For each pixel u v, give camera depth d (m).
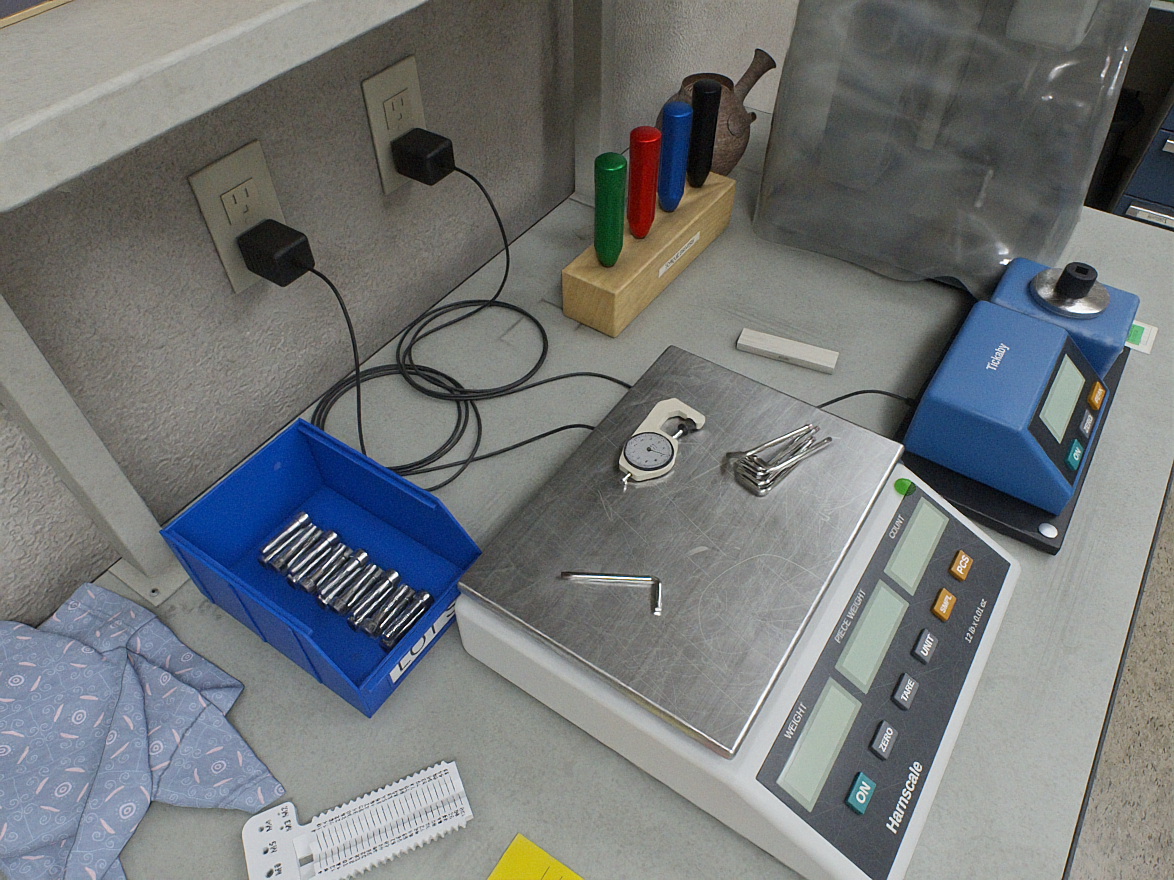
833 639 0.548
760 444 0.625
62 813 0.536
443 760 0.580
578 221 1.018
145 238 0.624
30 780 0.547
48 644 0.615
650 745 0.517
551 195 1.082
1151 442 0.772
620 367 0.844
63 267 0.581
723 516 0.580
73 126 0.243
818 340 0.869
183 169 0.626
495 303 0.908
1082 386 0.726
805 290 0.925
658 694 0.494
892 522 0.610
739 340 0.855
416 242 0.892
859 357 0.852
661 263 0.886
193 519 0.622
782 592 0.539
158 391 0.694
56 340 0.600
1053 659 0.627
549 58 0.951
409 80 0.776
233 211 0.672
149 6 0.284
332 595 0.650
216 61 0.271
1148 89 2.339
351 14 0.308
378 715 0.602
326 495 0.729
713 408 0.650
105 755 0.557
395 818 0.550
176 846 0.544
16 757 0.556
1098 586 0.670
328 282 0.674
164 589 0.670
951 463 0.721
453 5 0.788
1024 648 0.634
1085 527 0.708
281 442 0.667
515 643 0.546
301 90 0.685
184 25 0.273
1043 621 0.649
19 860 0.529
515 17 0.871
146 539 0.654
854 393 0.773
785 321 0.890
